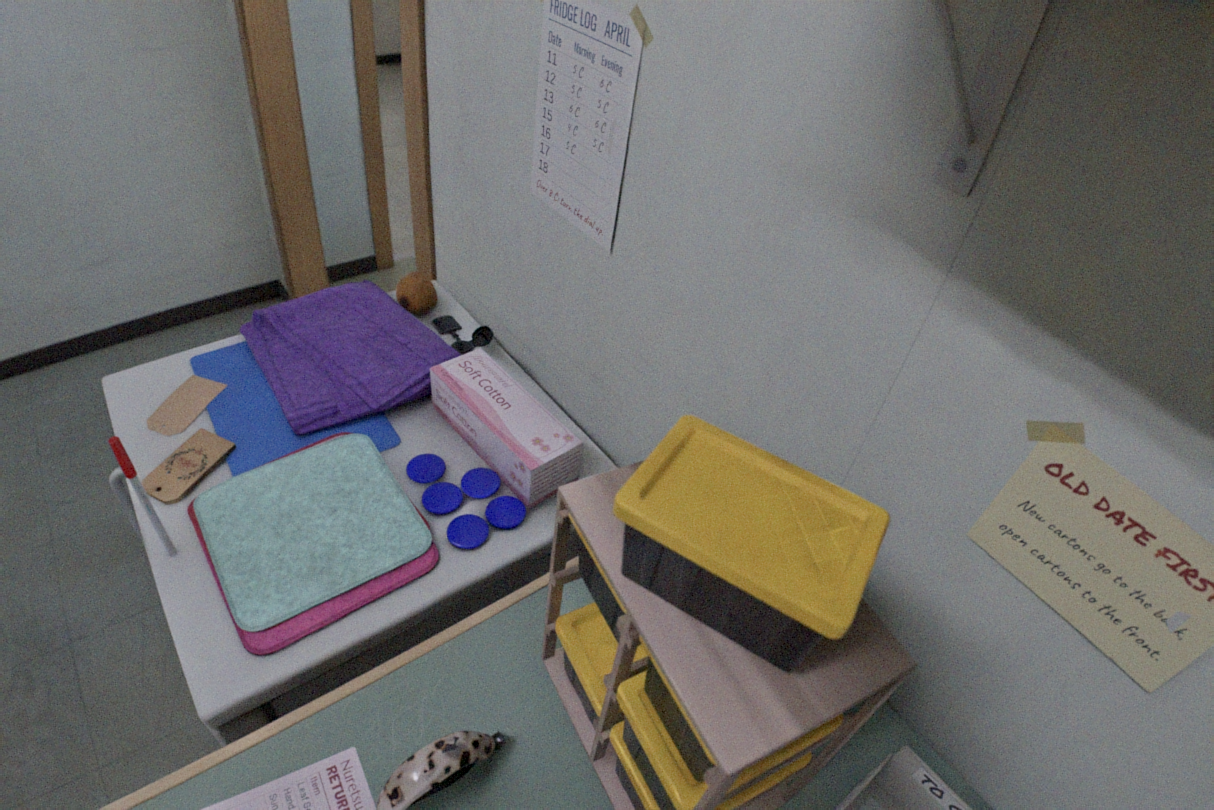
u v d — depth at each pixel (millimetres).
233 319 2121
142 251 1871
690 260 582
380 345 781
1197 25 252
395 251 2530
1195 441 315
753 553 308
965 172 367
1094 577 382
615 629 410
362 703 507
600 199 650
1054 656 423
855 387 488
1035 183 341
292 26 1768
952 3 340
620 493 321
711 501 330
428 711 509
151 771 1123
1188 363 307
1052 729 439
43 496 1527
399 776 434
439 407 745
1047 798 459
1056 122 321
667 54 520
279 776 458
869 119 406
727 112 494
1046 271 352
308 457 671
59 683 1208
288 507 625
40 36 1398
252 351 770
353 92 1990
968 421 423
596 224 668
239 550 583
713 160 522
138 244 1852
